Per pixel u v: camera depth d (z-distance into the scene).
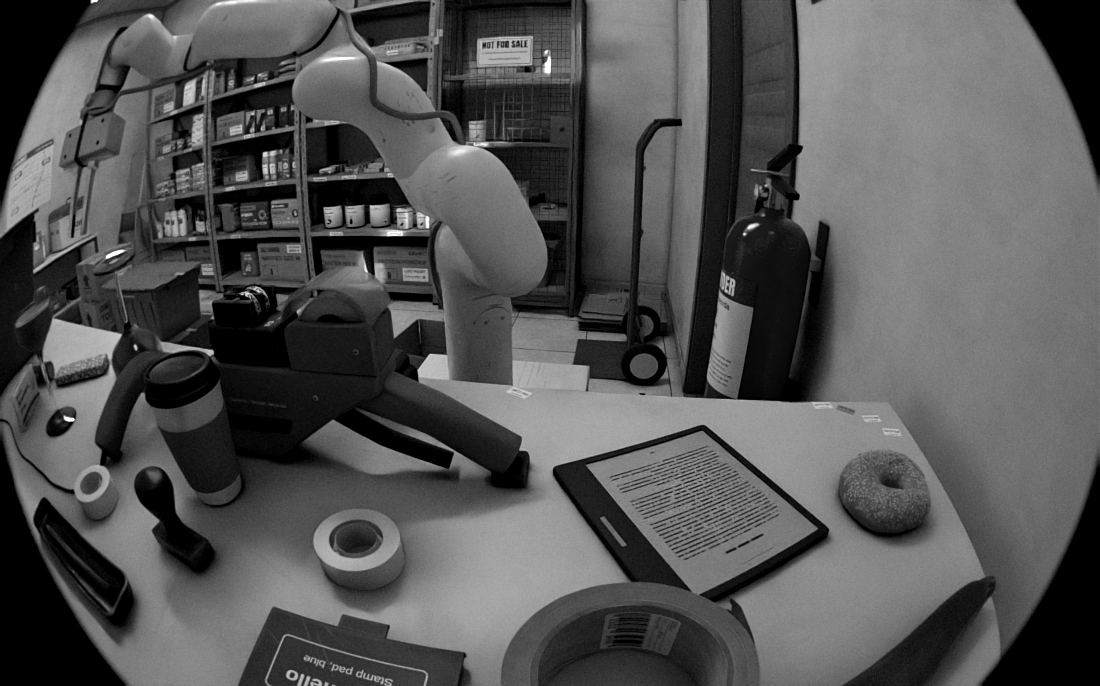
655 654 0.223
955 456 0.347
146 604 0.185
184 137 3.214
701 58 1.969
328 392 0.327
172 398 0.252
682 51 2.608
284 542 0.281
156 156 3.108
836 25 0.598
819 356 0.764
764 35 1.329
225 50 0.442
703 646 0.195
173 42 0.468
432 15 2.510
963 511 0.308
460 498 0.343
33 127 1.390
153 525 0.257
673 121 1.921
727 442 0.406
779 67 1.228
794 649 0.210
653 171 3.140
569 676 0.211
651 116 3.008
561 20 2.830
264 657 0.180
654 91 2.943
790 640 0.217
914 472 0.309
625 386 2.310
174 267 1.786
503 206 0.576
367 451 0.386
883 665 0.145
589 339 2.750
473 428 0.345
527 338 2.764
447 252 0.671
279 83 2.943
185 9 2.863
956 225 0.370
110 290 1.580
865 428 0.411
